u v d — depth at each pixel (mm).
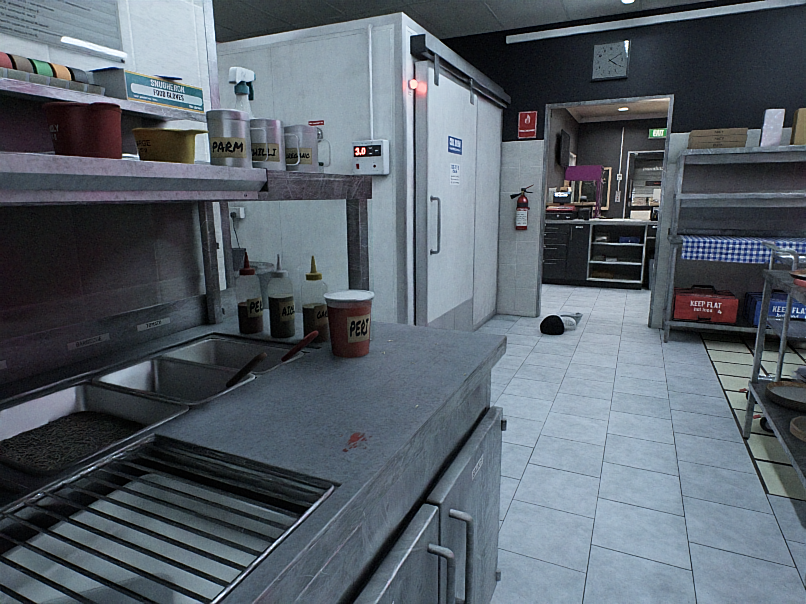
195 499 636
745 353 4069
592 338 4517
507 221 5252
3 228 1020
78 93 974
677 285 4706
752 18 4104
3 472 712
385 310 3307
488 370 1207
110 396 1017
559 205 7247
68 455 860
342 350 1172
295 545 548
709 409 3018
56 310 1127
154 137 749
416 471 915
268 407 906
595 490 2201
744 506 2082
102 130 667
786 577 1696
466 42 5079
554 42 4745
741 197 3959
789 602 1592
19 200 539
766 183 4274
